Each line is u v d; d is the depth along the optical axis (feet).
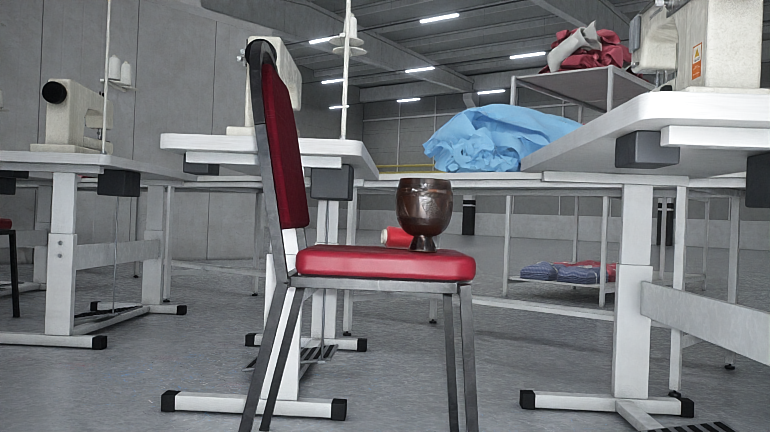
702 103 3.438
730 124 3.577
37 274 15.249
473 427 4.565
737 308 4.936
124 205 24.541
